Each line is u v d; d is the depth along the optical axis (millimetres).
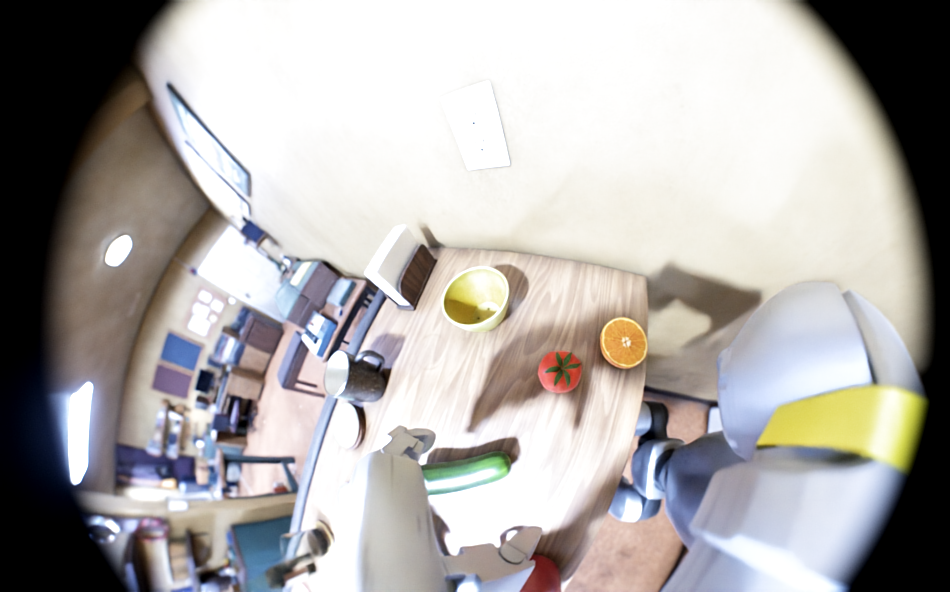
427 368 312
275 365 2209
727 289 180
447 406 273
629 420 192
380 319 401
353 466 255
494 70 102
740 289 161
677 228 172
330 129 186
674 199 145
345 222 484
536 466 202
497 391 264
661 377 628
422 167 254
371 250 612
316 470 263
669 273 240
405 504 51
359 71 100
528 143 176
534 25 51
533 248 351
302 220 557
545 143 168
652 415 318
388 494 52
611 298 276
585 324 271
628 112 96
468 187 272
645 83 63
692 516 87
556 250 331
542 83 104
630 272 289
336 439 271
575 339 266
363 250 635
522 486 193
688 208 141
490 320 241
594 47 54
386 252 300
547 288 318
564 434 212
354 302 866
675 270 227
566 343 267
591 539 129
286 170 289
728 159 66
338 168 278
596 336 258
